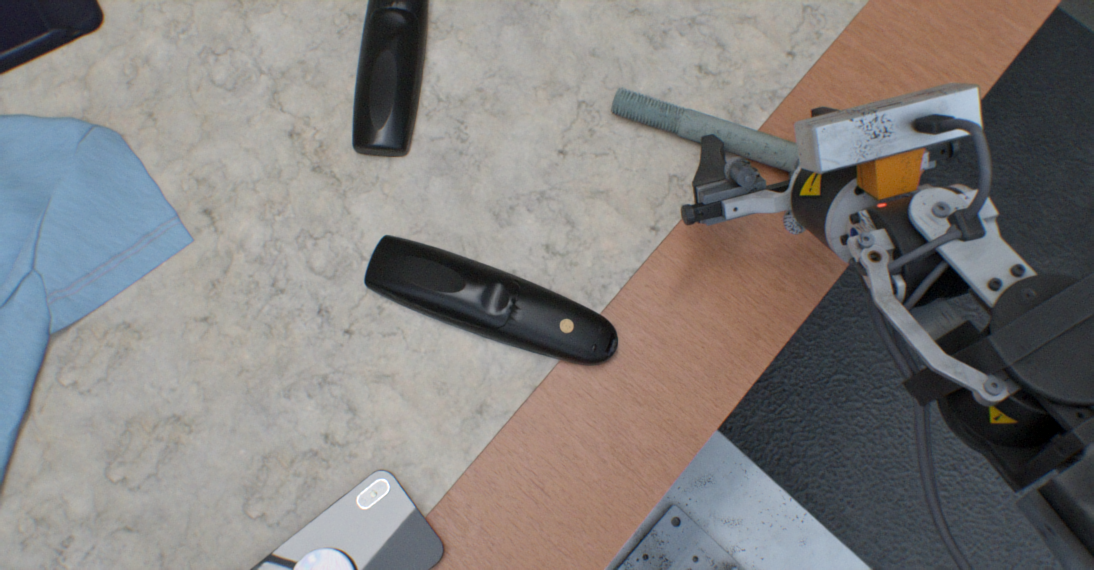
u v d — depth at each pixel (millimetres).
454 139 664
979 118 470
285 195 653
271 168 658
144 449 609
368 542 587
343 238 646
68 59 680
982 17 691
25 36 666
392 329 629
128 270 637
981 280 428
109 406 617
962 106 467
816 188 527
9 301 619
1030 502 415
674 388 622
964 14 692
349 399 618
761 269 643
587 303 634
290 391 619
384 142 644
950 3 694
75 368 623
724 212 562
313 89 674
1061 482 396
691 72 677
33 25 668
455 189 654
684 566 851
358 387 620
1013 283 424
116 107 670
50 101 671
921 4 694
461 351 626
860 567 861
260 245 644
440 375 622
